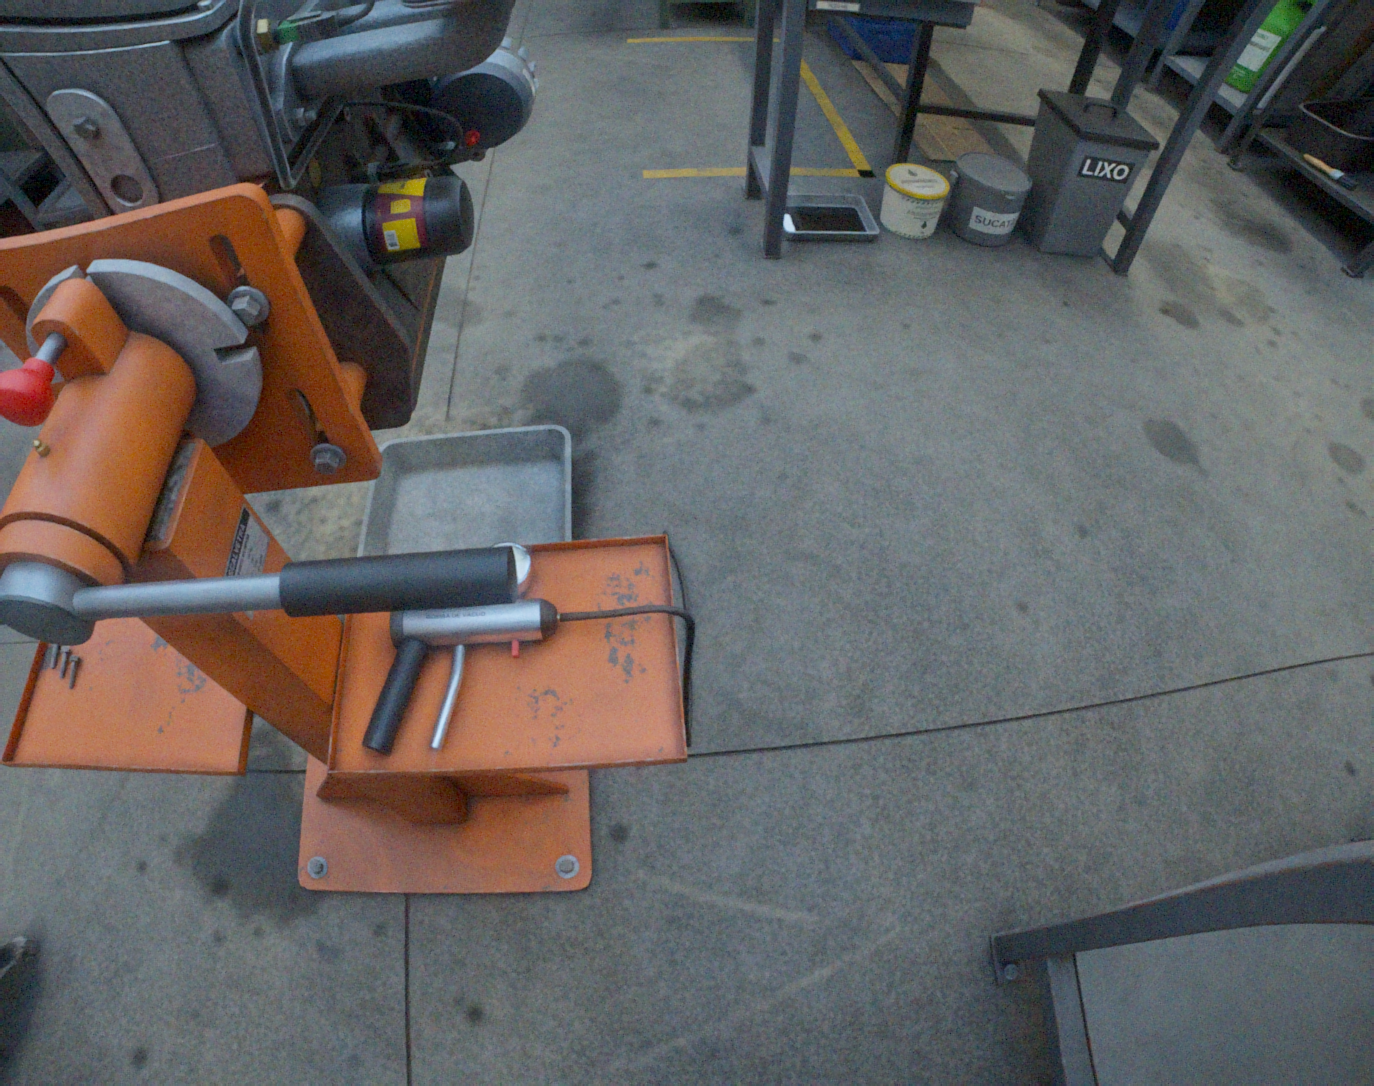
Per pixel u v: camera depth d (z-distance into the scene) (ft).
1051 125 5.172
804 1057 2.869
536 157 6.765
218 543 1.484
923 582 4.161
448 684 2.061
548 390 4.978
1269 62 7.247
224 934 3.105
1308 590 4.076
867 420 4.816
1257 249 6.389
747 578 4.188
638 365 5.095
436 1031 2.928
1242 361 5.320
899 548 4.284
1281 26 7.040
